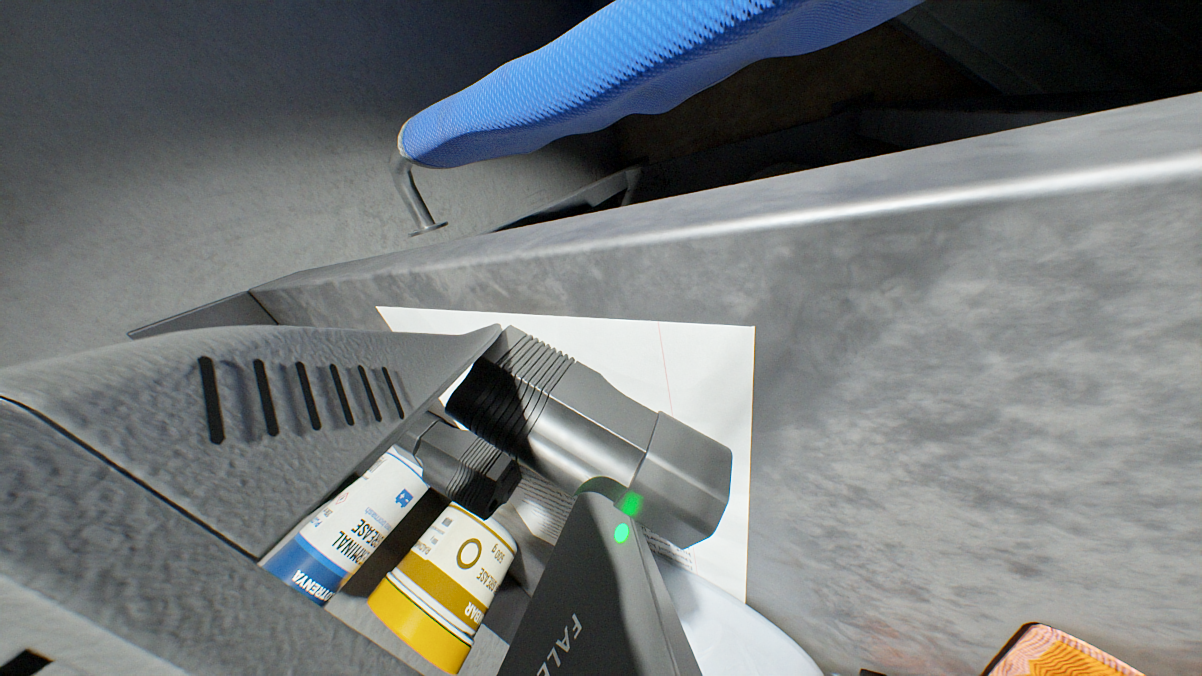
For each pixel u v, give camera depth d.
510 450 0.084
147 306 0.199
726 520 0.112
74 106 0.179
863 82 0.593
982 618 0.083
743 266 0.060
